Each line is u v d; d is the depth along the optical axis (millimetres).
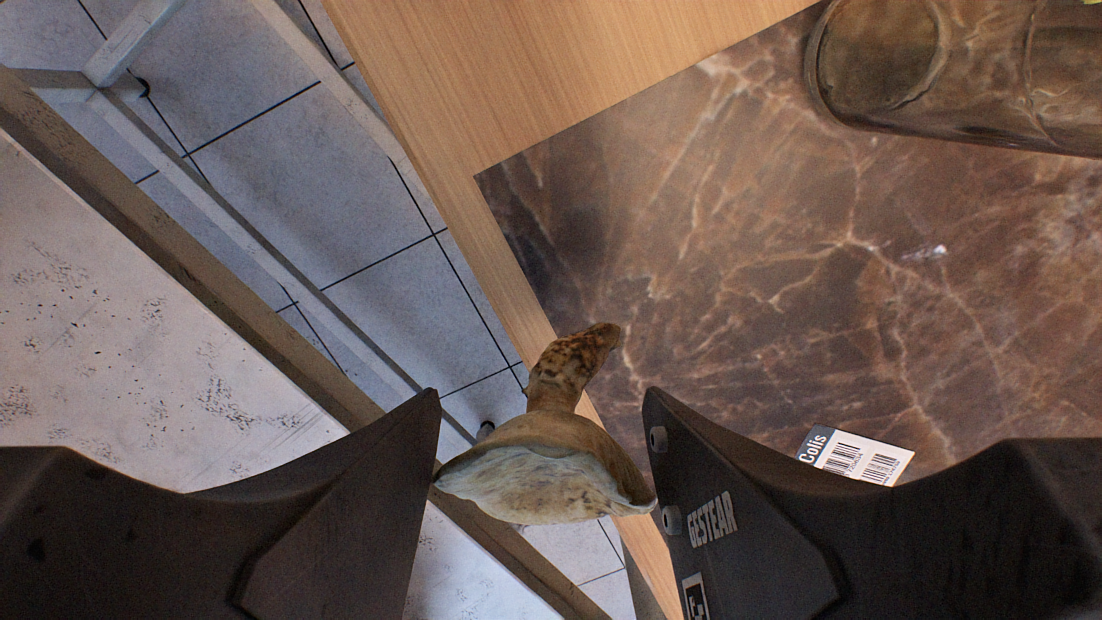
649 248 251
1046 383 286
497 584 378
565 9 215
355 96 835
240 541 59
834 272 259
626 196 242
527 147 233
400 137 232
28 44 912
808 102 230
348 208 1031
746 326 268
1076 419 295
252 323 322
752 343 271
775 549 73
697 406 284
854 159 239
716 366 275
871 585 55
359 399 361
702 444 102
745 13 217
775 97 229
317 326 1118
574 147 233
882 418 290
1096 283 266
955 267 260
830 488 72
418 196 1028
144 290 291
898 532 50
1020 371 283
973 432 296
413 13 213
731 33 220
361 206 1031
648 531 315
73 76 791
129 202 301
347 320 989
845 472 301
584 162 236
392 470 108
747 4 216
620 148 234
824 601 62
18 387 310
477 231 246
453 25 215
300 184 1012
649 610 560
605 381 276
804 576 66
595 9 215
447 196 240
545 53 220
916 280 262
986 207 249
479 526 383
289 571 68
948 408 289
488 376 1175
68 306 293
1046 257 260
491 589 380
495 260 251
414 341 1138
